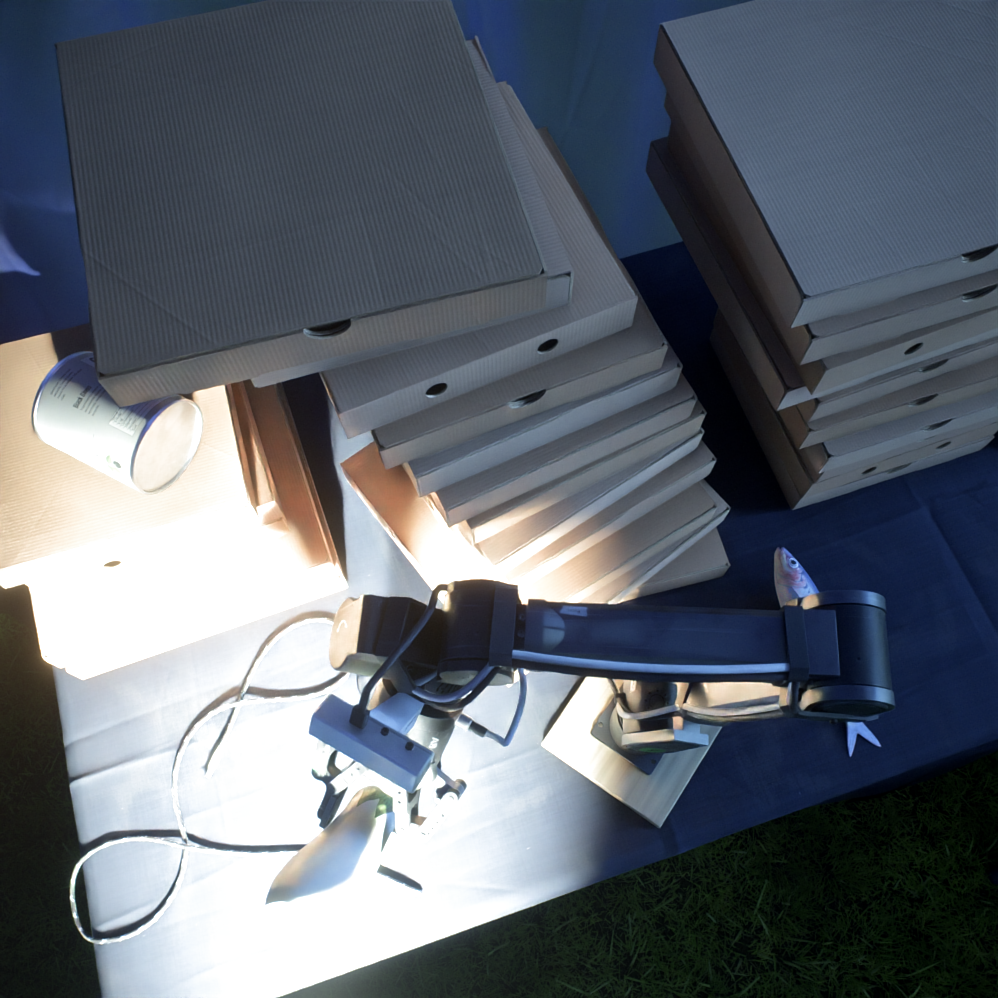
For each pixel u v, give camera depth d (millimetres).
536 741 1079
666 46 890
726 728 1083
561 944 1655
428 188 711
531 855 1033
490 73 814
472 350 760
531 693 1099
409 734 775
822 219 802
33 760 1799
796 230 798
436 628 755
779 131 839
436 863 1031
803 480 1120
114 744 1081
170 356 657
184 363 663
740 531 1174
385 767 680
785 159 827
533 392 796
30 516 946
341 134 732
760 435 1207
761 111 848
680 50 875
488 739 1080
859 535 1170
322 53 763
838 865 1704
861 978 1633
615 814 1049
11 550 932
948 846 1716
